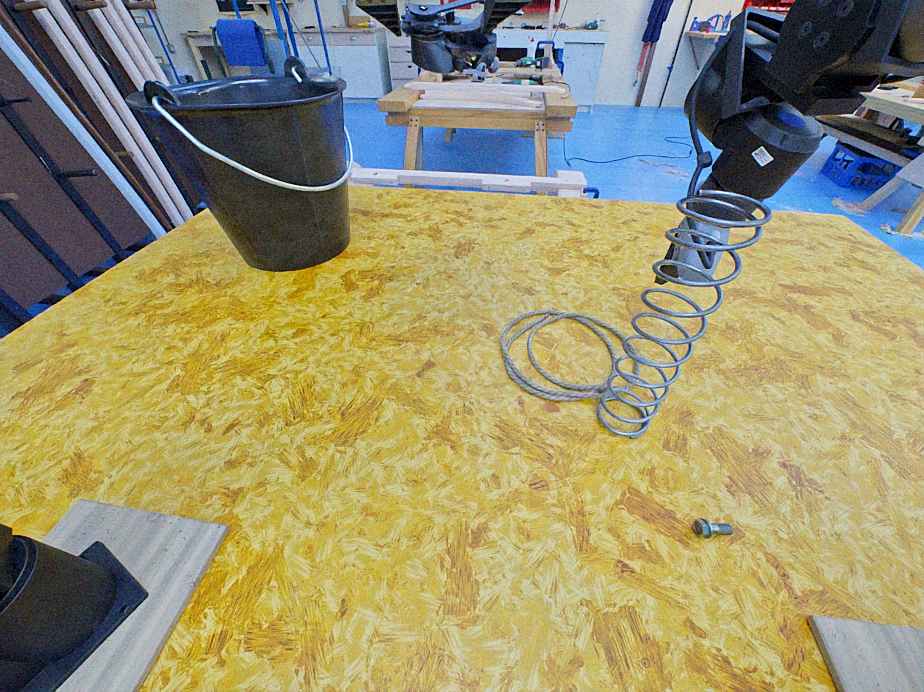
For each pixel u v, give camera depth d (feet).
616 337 1.682
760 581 0.958
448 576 0.971
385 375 1.506
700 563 0.992
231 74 19.135
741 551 1.013
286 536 1.043
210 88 1.977
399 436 1.291
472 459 1.226
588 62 15.060
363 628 0.887
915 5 0.589
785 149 0.863
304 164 1.719
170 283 2.008
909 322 1.771
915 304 1.883
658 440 1.280
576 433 1.302
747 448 1.255
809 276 2.078
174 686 0.802
